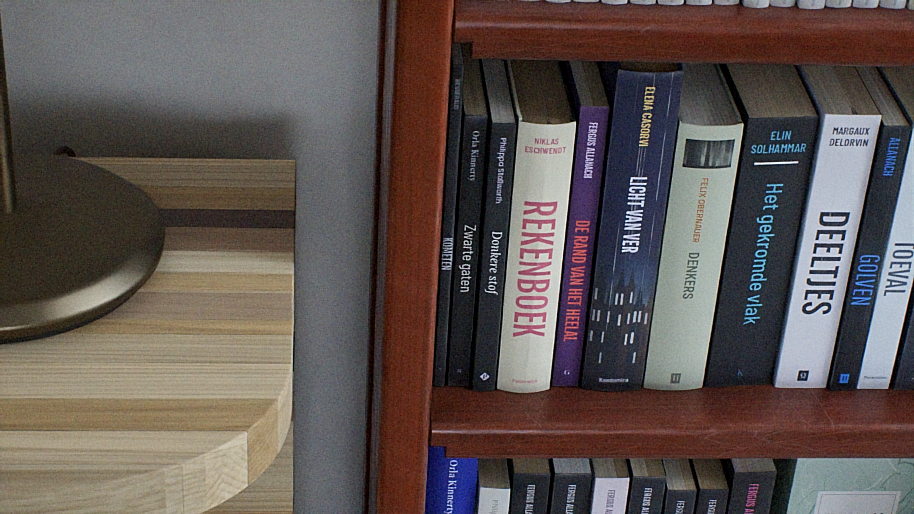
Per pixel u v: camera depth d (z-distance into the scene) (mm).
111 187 1203
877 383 1308
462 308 1251
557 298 1247
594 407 1275
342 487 1617
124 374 1076
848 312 1269
